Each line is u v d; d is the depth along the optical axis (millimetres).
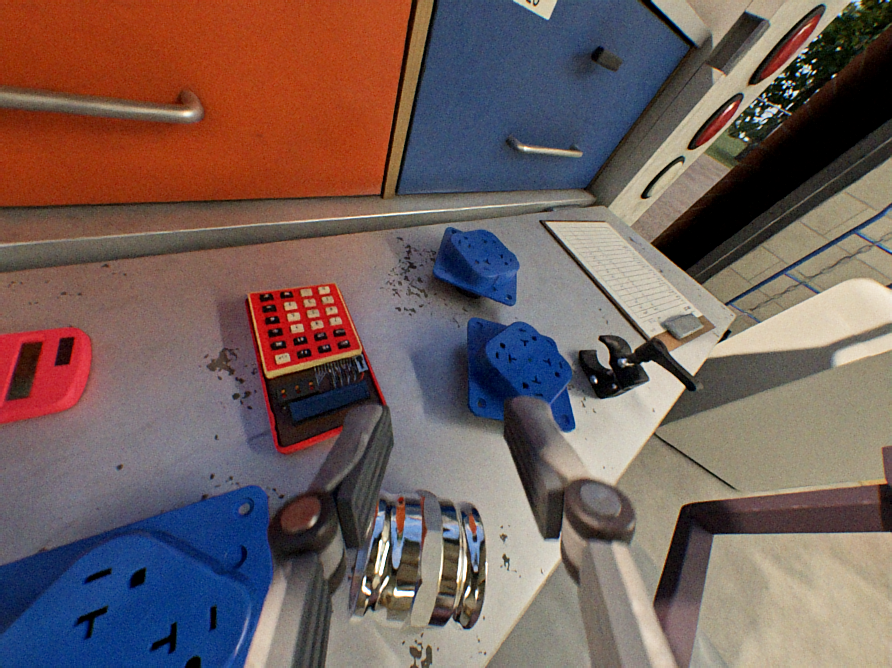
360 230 398
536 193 636
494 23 317
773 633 1039
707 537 298
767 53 567
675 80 585
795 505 245
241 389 212
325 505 55
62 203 241
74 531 148
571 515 52
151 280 238
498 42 336
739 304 2122
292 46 244
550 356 273
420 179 430
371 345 271
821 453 1079
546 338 316
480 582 143
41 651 100
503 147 473
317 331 237
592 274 491
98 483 161
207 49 219
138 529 137
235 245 316
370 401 227
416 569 137
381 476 77
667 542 1109
